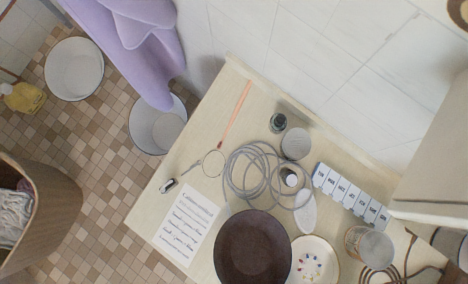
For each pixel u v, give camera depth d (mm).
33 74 1744
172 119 1700
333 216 809
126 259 1607
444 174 290
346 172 824
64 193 1448
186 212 813
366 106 593
